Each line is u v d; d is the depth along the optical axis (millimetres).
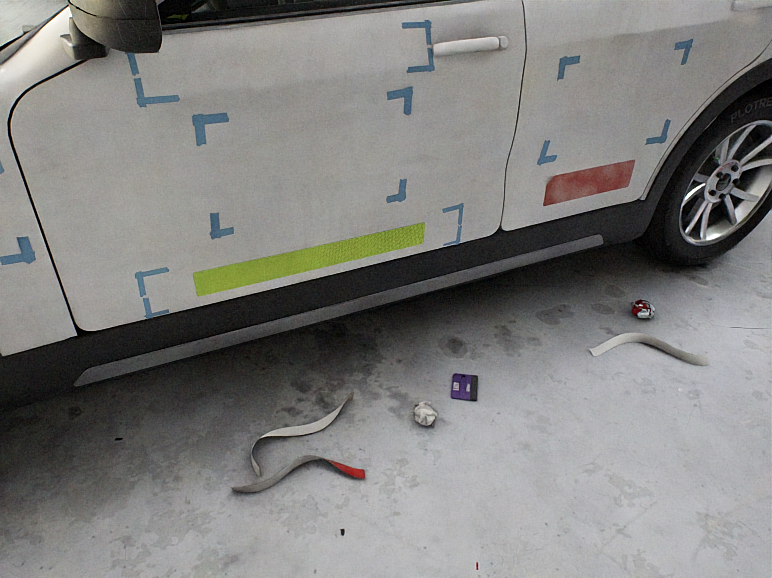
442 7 1398
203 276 1444
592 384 1847
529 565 1376
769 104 2034
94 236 1280
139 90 1179
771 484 1568
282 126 1328
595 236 1998
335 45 1310
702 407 1780
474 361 1921
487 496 1519
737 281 2310
